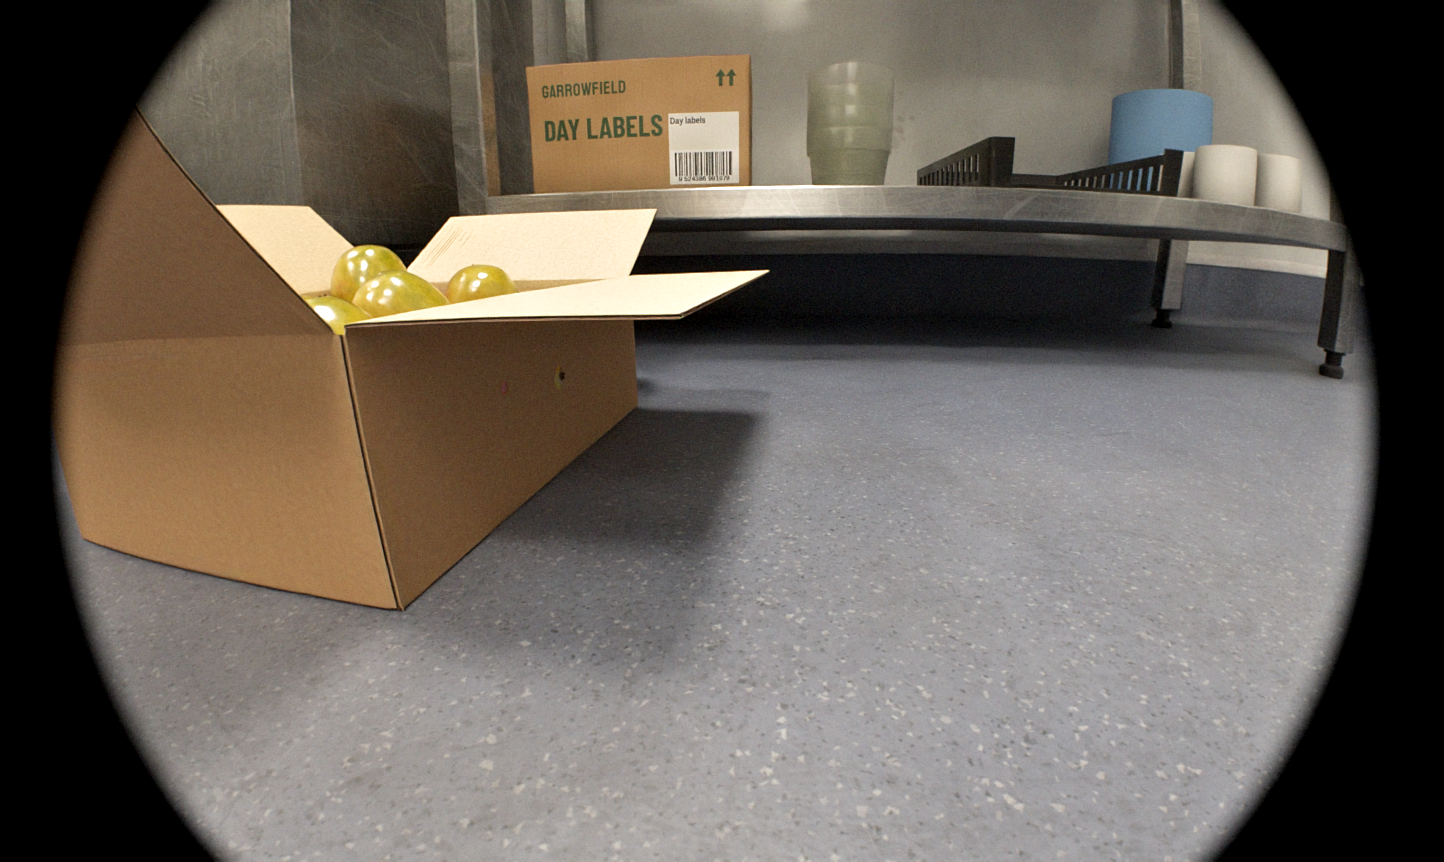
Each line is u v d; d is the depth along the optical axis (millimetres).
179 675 171
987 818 130
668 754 153
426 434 227
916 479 337
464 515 255
